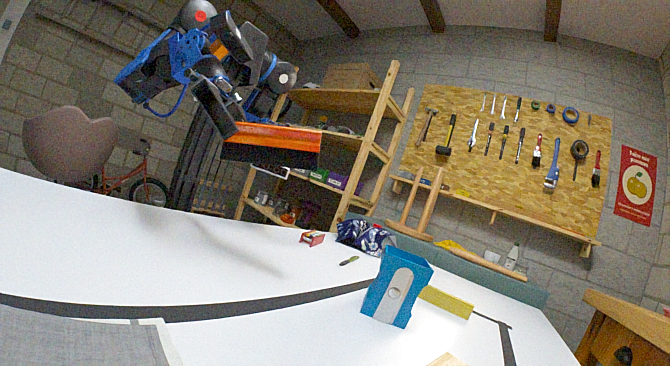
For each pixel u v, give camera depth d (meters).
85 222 0.219
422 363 0.235
